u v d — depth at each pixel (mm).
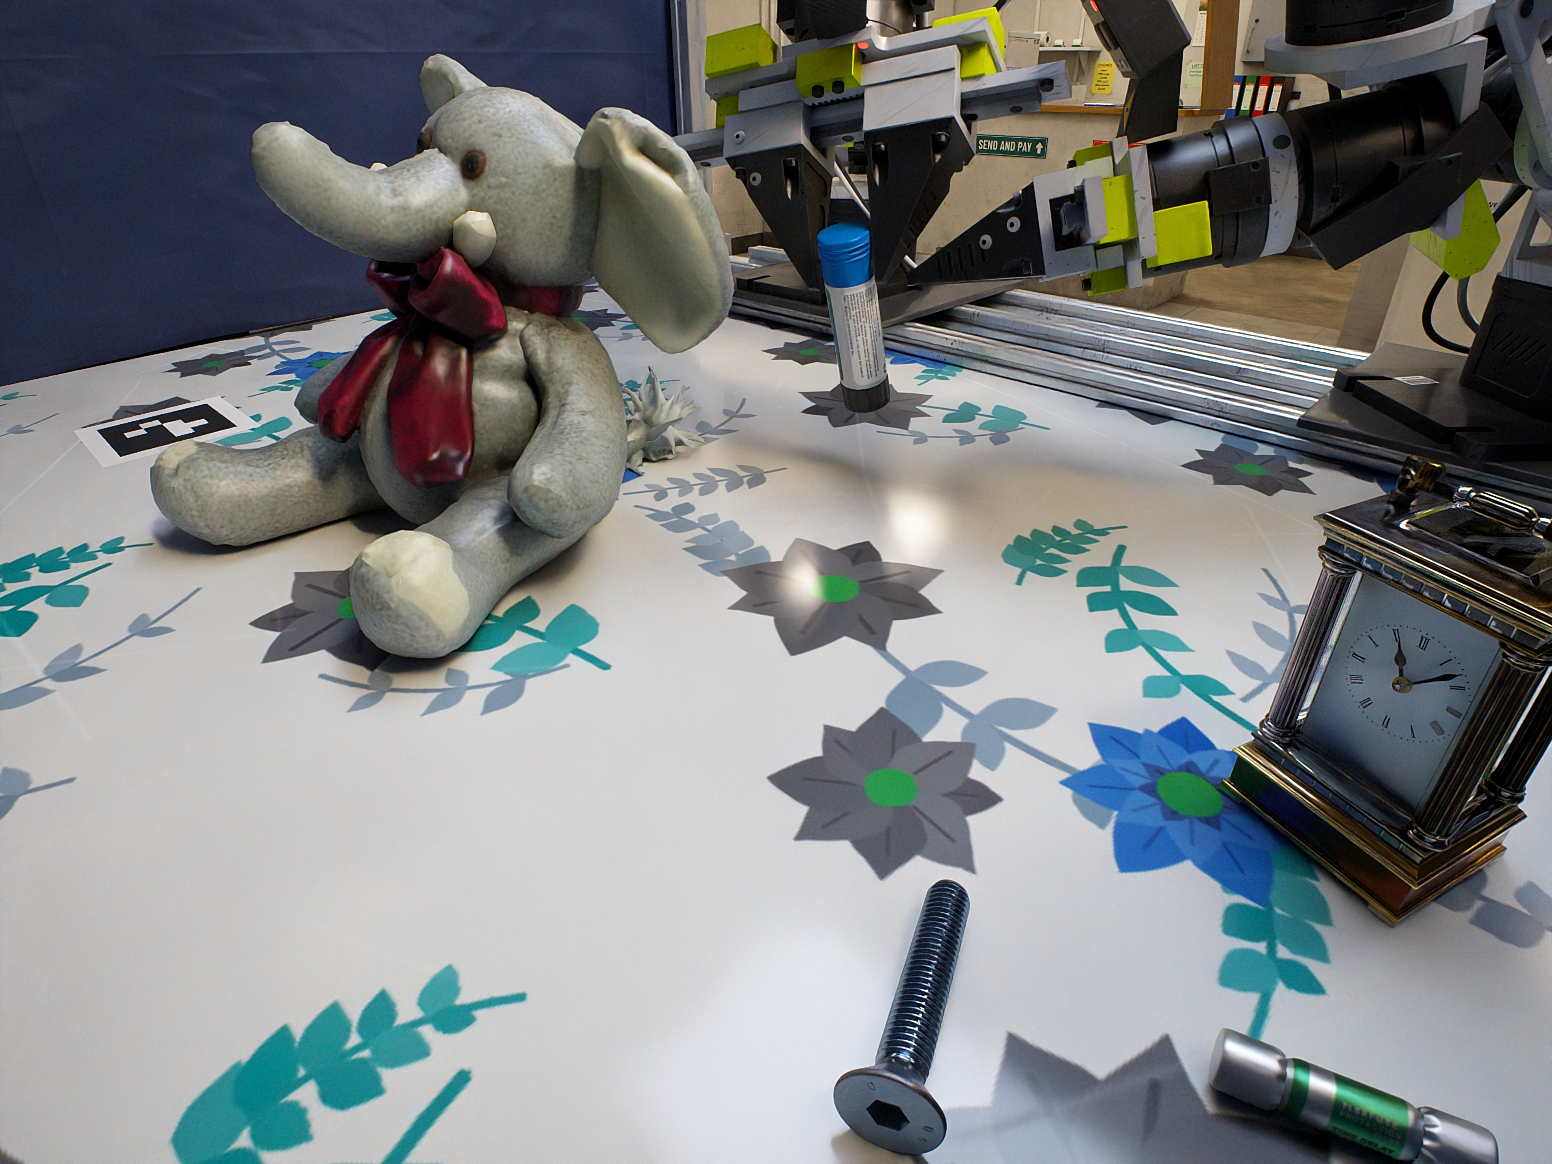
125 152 648
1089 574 380
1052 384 599
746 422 545
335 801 261
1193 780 268
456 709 300
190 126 672
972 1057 192
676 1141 177
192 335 728
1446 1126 164
